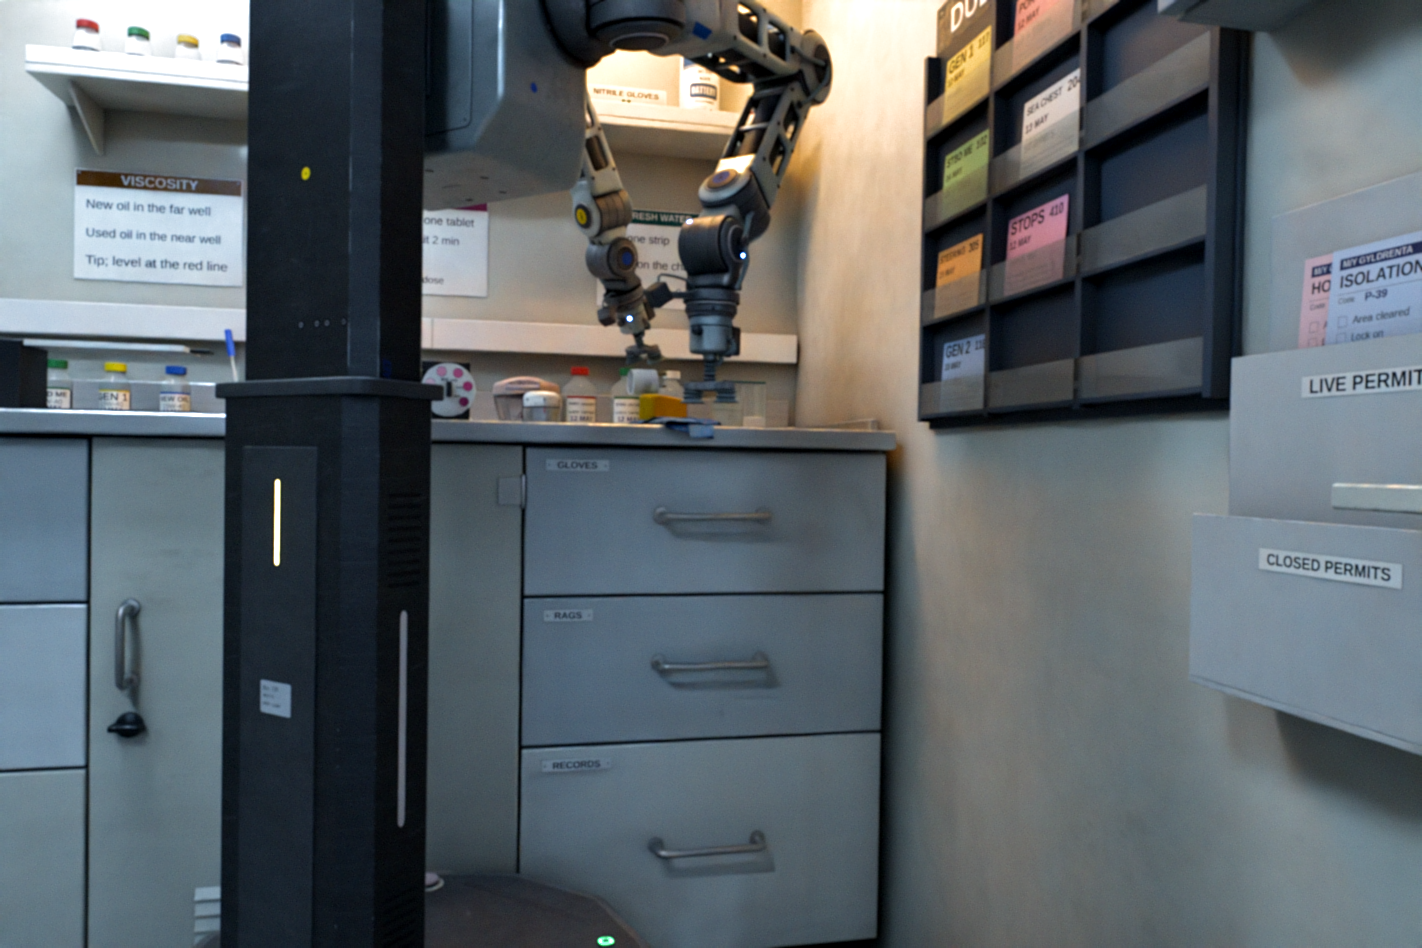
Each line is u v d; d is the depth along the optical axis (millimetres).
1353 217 752
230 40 1783
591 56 1095
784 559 1546
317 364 973
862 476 1572
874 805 1586
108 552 1339
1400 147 720
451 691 1440
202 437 1472
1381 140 736
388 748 960
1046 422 1174
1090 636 1083
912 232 1557
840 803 1573
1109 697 1048
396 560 964
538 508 1462
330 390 938
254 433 999
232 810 1020
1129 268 1006
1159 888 967
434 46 1051
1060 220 1130
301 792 961
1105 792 1053
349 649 939
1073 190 1112
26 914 1325
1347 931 755
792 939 1560
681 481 1508
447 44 1041
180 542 1358
